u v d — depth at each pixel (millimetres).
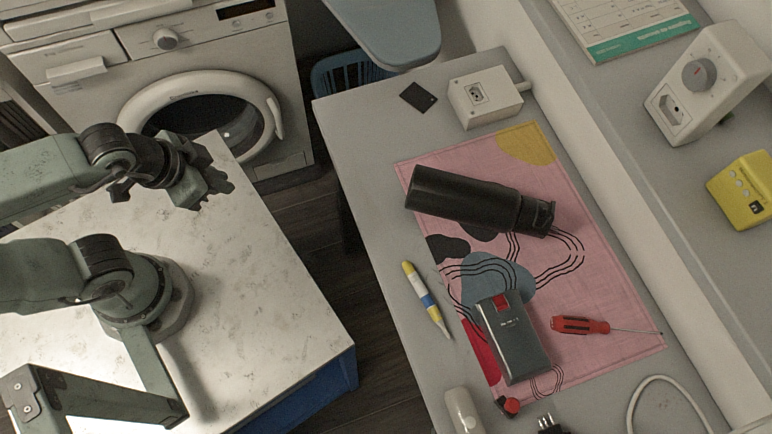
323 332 1012
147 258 960
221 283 1048
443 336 909
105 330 962
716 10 646
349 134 1069
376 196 1014
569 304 934
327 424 1686
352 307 1840
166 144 700
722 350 822
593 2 653
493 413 860
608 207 988
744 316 504
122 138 634
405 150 1057
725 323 517
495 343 876
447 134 1074
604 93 605
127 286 847
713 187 547
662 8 651
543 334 912
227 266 1062
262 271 1059
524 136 1073
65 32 1100
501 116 1075
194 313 1023
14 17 1072
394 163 1044
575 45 633
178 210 1110
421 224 991
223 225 1098
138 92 1308
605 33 634
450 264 960
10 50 1092
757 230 540
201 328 1011
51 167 596
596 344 907
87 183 619
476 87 1068
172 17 1156
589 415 862
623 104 600
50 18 1060
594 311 930
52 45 1116
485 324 890
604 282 951
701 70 492
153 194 1123
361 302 1847
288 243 1084
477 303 903
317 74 1962
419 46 1166
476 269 956
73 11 1067
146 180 686
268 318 1021
